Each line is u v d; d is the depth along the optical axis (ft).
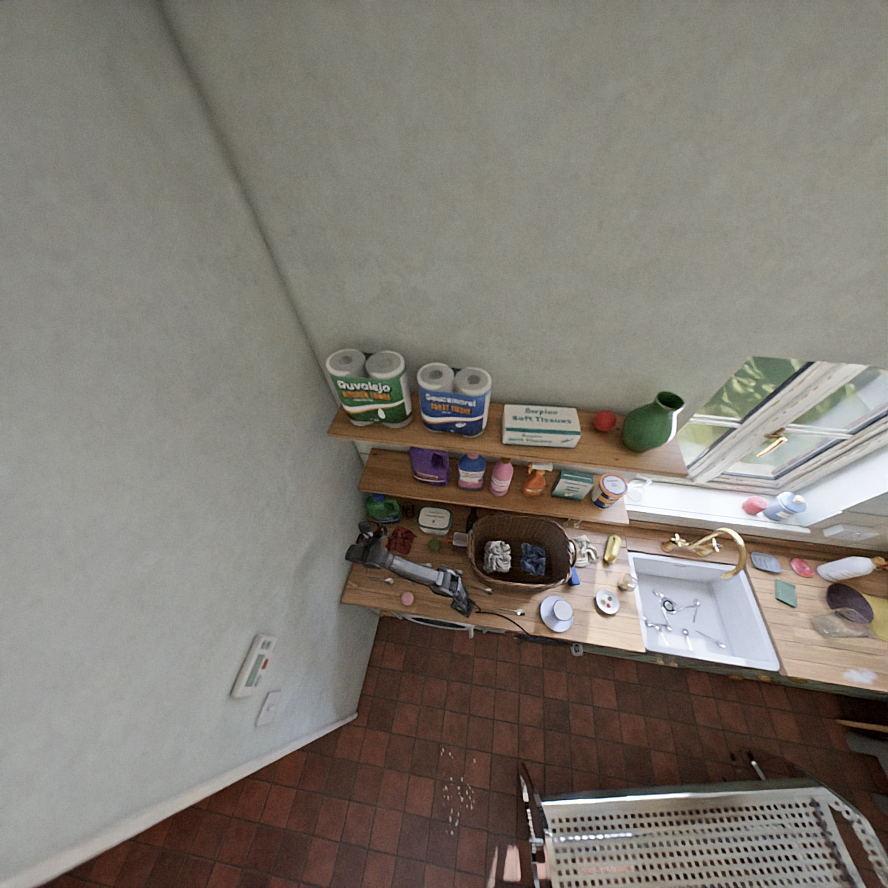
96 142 1.424
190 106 1.812
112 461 1.633
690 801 4.650
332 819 5.586
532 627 4.674
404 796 5.745
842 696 6.549
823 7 1.351
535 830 5.500
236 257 2.247
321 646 4.427
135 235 1.617
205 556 2.284
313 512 3.763
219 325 2.174
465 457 3.815
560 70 1.592
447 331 2.931
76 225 1.390
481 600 4.892
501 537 5.443
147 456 1.803
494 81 1.653
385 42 1.600
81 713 1.628
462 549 5.106
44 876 1.516
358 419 3.276
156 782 2.104
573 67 1.578
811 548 5.256
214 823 5.565
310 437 3.501
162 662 2.045
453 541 5.050
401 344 3.129
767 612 4.775
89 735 1.676
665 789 4.780
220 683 2.580
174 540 2.029
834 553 5.287
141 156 1.602
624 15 1.437
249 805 5.690
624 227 2.086
